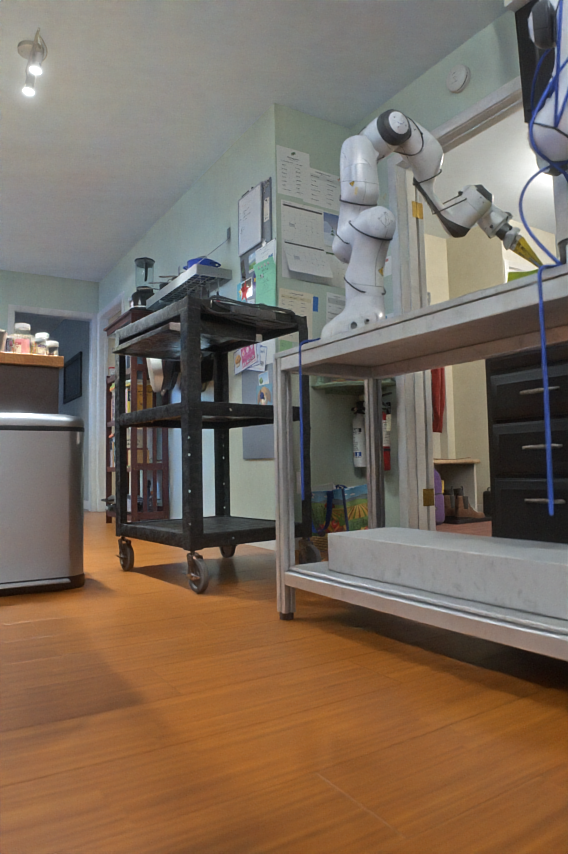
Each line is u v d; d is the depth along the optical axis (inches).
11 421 82.67
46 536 84.23
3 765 33.60
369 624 64.26
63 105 126.75
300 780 32.02
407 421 121.59
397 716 40.20
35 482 83.94
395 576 55.97
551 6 48.16
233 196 144.30
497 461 72.86
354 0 98.81
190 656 54.26
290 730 38.42
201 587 81.13
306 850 25.82
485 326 54.41
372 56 113.53
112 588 85.92
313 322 129.83
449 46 110.56
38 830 27.27
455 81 109.17
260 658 53.44
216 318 90.40
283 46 110.35
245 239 136.33
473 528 155.57
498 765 32.91
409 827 27.35
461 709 40.98
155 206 179.75
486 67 105.08
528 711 40.13
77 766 33.66
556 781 30.83
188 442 83.96
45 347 100.22
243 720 40.10
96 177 160.16
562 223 91.53
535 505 67.97
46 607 74.06
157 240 190.30
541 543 52.64
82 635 61.38
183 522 84.47
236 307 89.60
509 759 33.54
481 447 195.92
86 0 96.94
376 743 36.26
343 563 62.47
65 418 86.80
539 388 66.49
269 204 128.22
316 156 133.49
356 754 34.89
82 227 193.75
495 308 43.86
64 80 118.19
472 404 199.52
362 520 116.25
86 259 223.92
